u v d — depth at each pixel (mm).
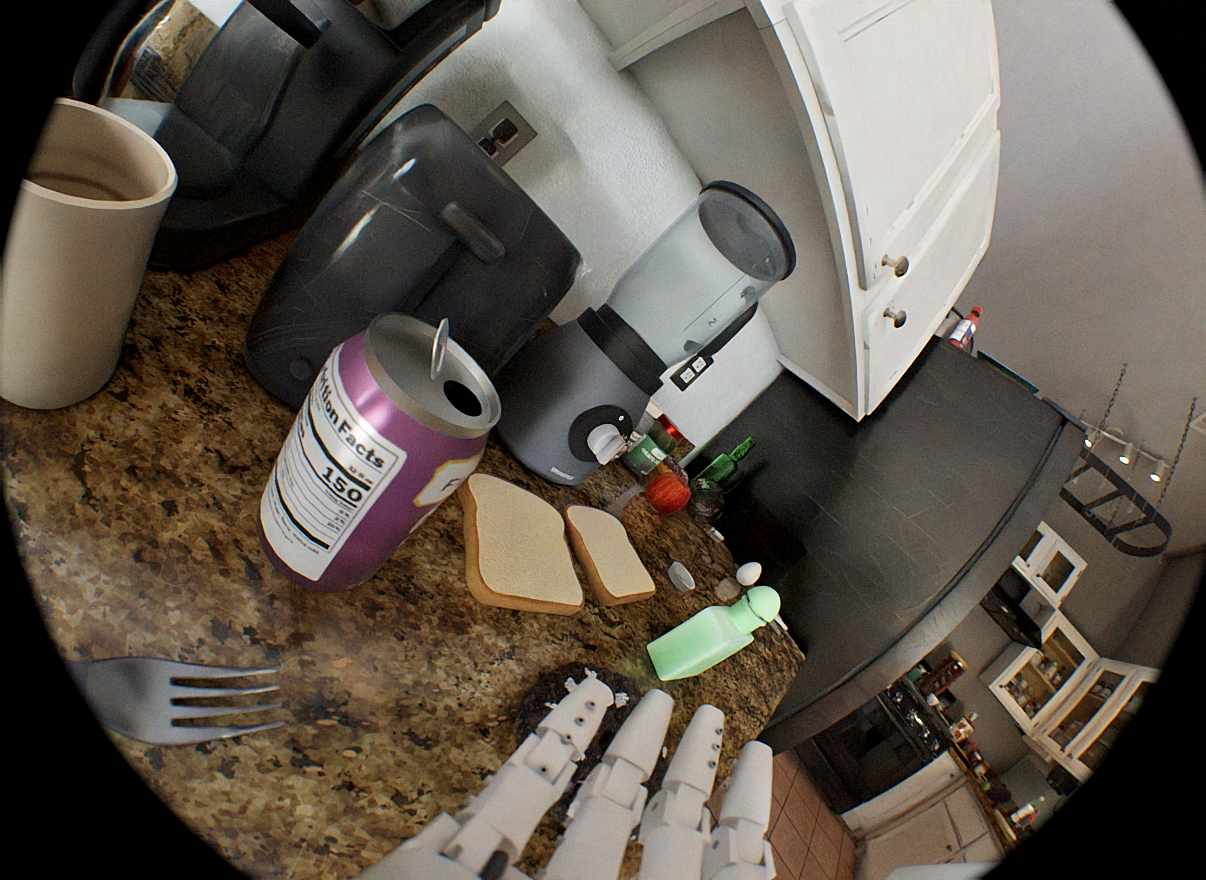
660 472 800
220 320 128
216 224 118
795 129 283
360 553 91
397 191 125
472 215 132
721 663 292
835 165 277
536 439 321
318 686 67
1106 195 334
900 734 957
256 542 87
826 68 195
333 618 94
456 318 165
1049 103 344
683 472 829
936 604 415
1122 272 398
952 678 1089
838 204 307
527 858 51
